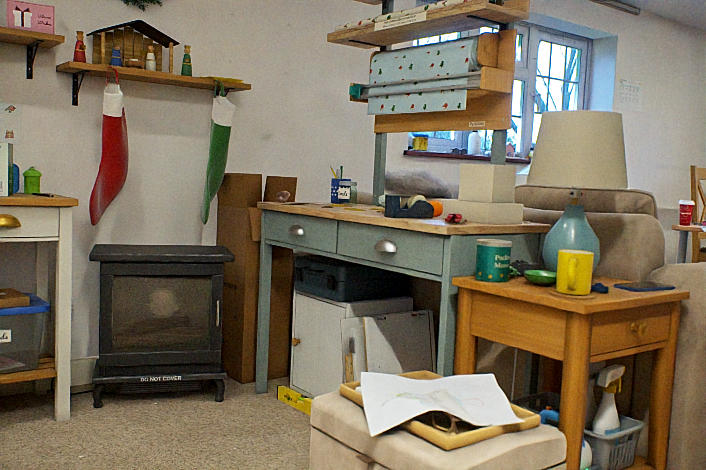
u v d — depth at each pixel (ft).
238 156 9.936
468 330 5.811
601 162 5.623
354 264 8.096
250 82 9.938
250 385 9.141
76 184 8.628
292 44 10.294
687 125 17.348
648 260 6.265
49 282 8.547
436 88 7.345
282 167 10.393
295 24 10.292
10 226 7.007
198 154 9.565
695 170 16.176
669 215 17.241
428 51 7.531
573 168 5.644
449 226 5.978
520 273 6.103
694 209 16.194
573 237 5.860
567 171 5.662
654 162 16.592
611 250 6.367
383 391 4.983
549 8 13.734
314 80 10.587
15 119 8.138
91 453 6.795
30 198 7.123
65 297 7.471
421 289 8.479
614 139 5.684
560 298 5.052
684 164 17.442
